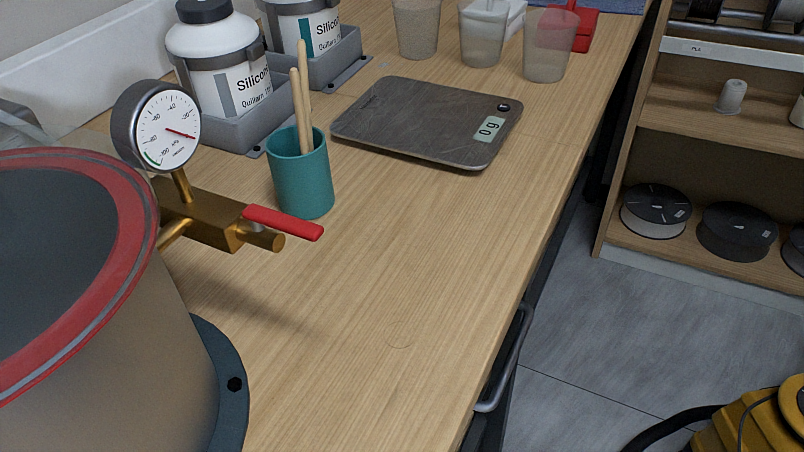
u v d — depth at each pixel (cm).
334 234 58.7
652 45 128.3
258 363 47.1
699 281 164.8
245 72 67.7
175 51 65.1
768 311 157.9
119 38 79.2
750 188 168.2
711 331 153.8
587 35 85.3
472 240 57.0
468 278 53.2
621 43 89.2
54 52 71.5
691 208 167.0
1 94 67.2
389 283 53.2
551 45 88.1
